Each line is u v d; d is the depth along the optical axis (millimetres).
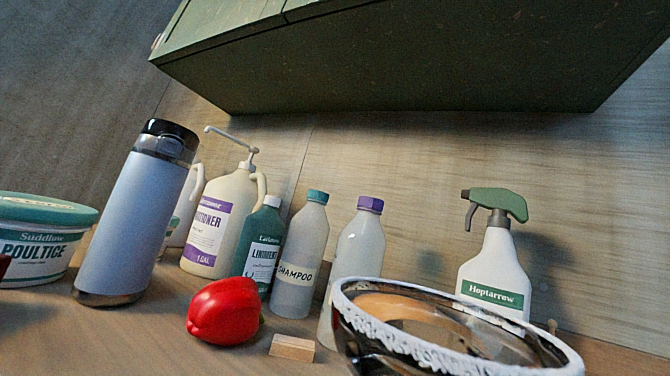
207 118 977
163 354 209
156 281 366
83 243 430
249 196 504
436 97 494
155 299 308
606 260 338
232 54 509
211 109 987
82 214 278
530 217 402
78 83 965
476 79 411
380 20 344
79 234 288
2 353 153
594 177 378
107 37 1033
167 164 295
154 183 284
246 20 416
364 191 560
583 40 284
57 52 891
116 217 260
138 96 1186
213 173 832
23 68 814
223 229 469
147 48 1191
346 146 622
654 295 301
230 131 869
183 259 461
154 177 284
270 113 787
